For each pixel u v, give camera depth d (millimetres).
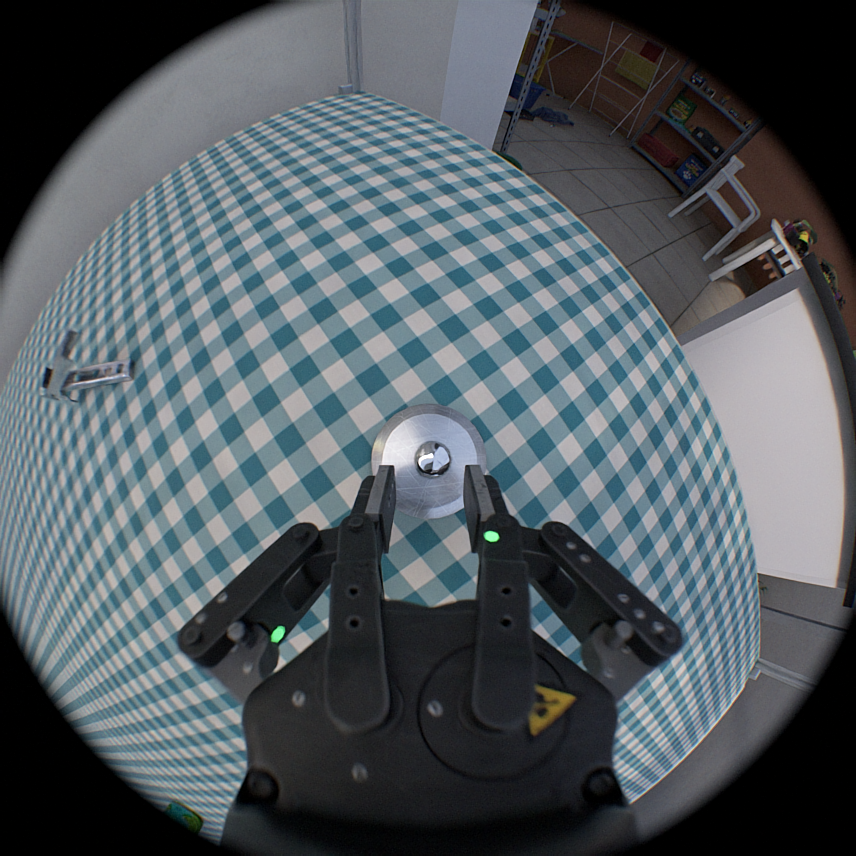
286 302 167
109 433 140
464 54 222
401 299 174
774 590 646
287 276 170
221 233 170
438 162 200
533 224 197
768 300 215
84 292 147
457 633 55
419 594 152
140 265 159
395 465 153
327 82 213
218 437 152
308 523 87
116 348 148
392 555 154
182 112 121
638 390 185
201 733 109
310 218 178
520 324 180
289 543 78
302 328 166
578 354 182
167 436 147
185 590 135
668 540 172
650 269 1116
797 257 557
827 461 148
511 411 171
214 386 155
